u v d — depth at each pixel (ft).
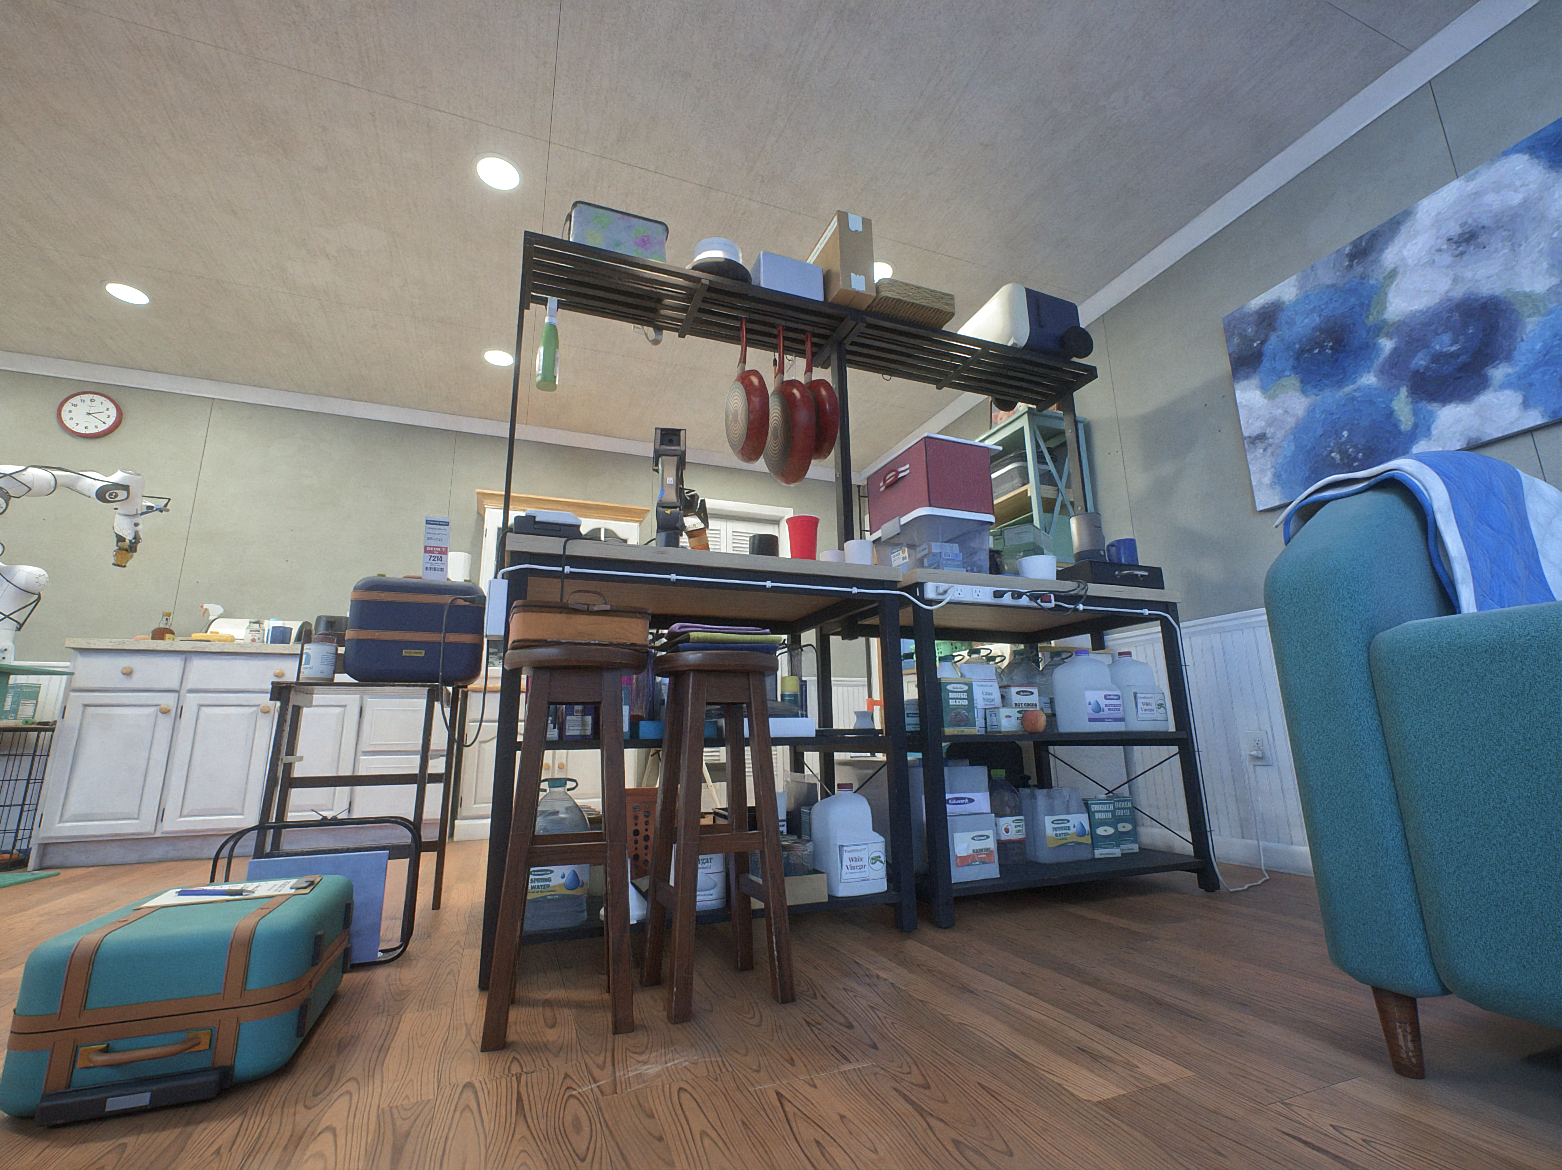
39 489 8.403
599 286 6.832
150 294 9.869
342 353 11.426
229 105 6.995
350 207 8.341
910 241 9.069
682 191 8.183
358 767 10.272
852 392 12.991
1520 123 6.038
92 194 8.083
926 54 6.592
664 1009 3.878
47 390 11.446
